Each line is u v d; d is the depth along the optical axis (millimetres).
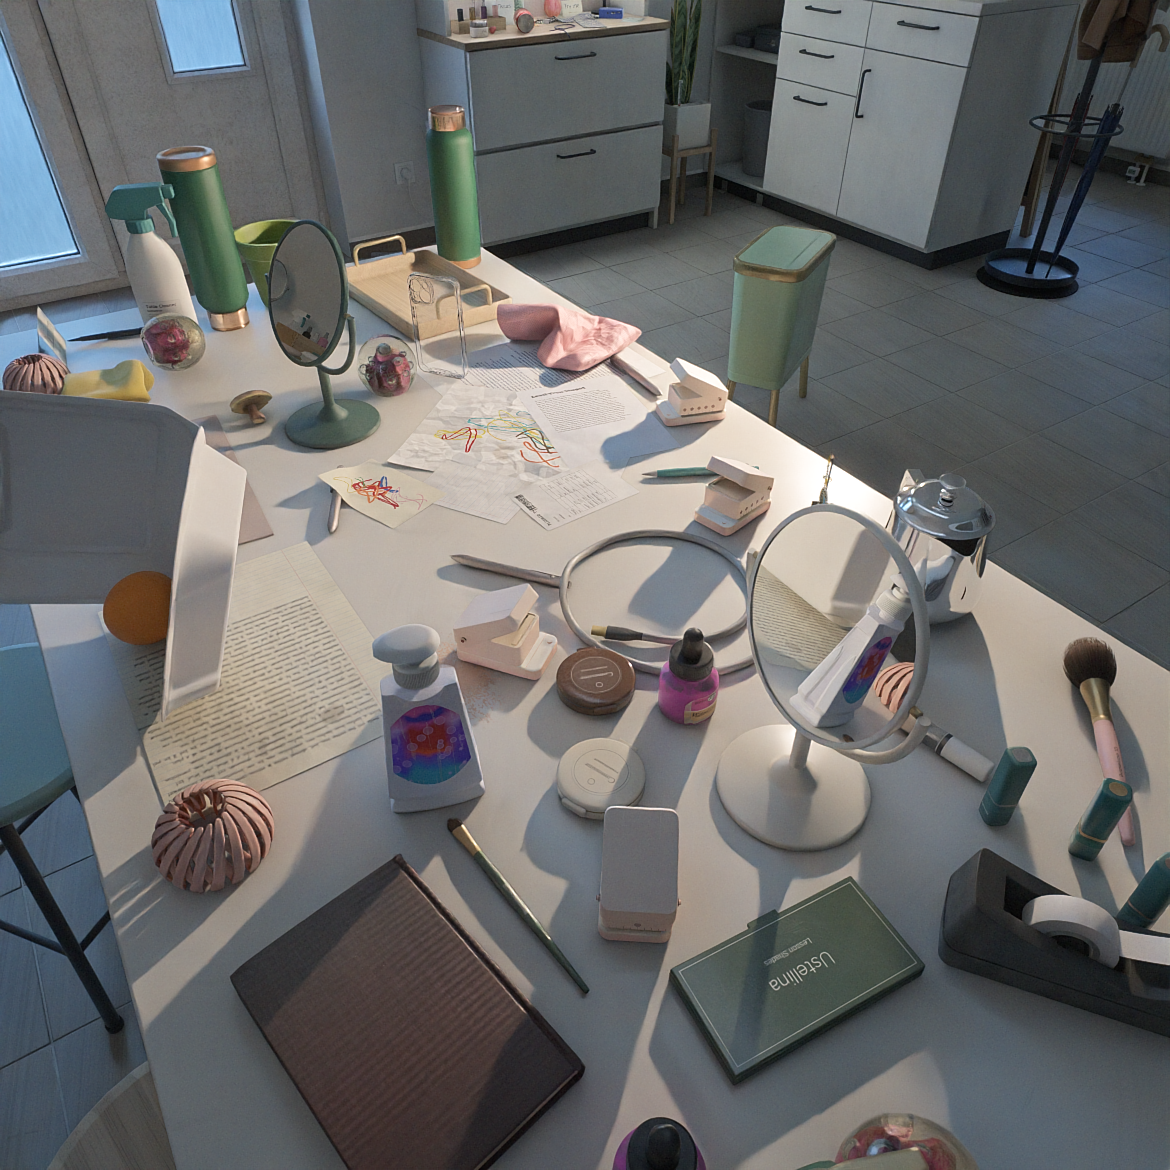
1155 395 2799
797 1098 531
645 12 3583
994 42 3126
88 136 3156
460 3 3410
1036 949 552
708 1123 520
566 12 3589
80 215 3257
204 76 3264
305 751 733
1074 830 657
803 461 1078
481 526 976
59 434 766
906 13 3240
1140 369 2937
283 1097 531
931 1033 560
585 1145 512
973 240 3666
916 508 801
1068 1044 554
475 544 951
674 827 599
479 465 1070
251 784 707
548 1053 531
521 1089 515
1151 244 3853
